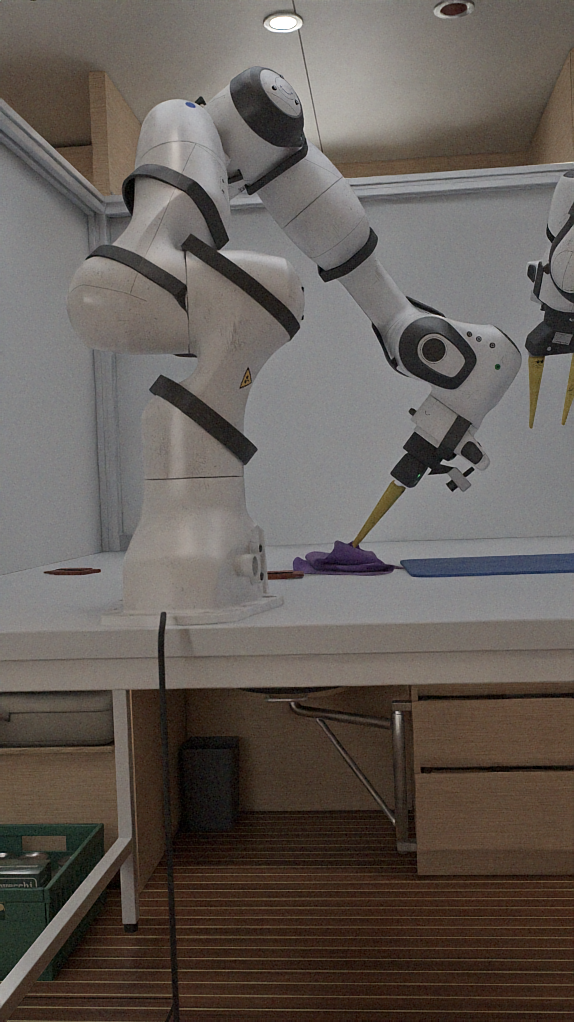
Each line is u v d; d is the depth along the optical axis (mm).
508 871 2504
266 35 2275
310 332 2220
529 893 2390
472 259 2178
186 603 981
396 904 2357
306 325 2221
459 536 2198
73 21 2172
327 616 985
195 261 1065
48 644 962
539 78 2581
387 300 1509
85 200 2115
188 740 3013
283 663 948
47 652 963
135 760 2481
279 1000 1937
